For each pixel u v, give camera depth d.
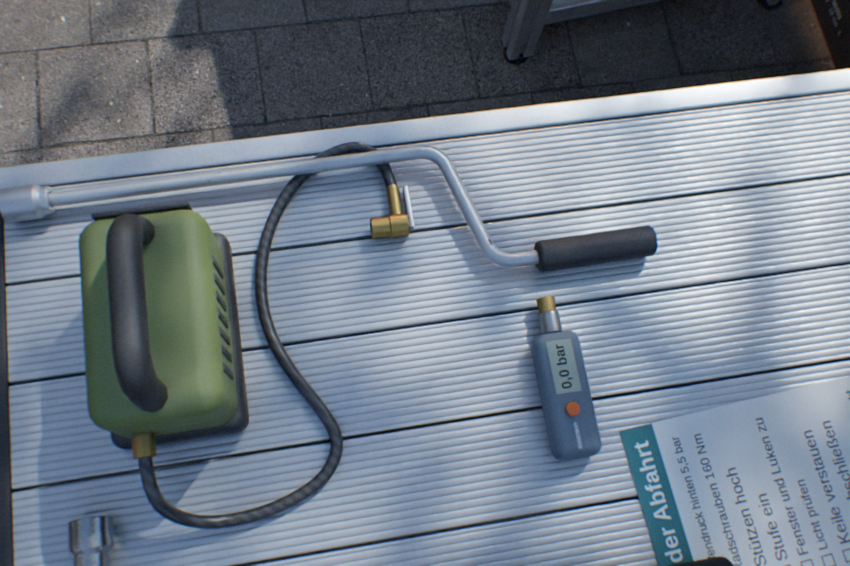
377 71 1.317
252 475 0.653
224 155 0.725
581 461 0.673
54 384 0.661
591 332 0.704
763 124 0.771
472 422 0.676
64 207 0.703
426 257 0.712
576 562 0.651
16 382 0.662
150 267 0.586
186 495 0.645
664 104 0.770
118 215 0.604
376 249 0.711
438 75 1.323
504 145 0.747
